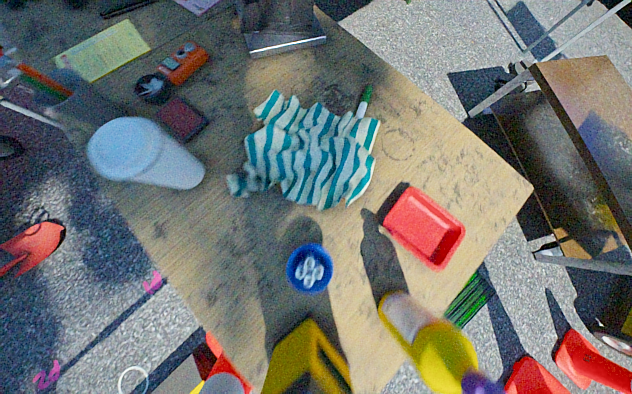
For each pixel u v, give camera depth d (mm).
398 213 339
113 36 404
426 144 379
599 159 764
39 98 266
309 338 229
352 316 299
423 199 331
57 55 390
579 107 826
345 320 297
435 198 353
